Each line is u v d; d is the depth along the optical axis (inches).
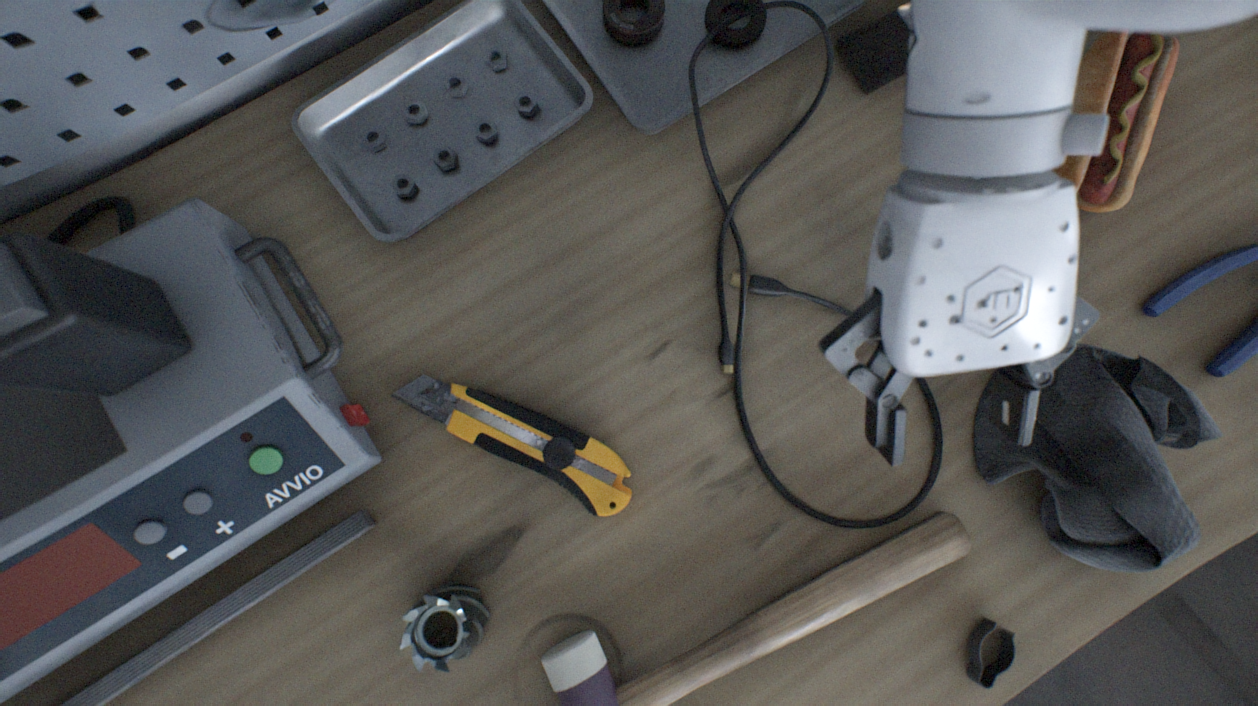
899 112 24.23
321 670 20.54
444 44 24.36
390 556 21.18
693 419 22.04
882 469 21.74
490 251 23.17
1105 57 22.72
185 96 21.49
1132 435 20.15
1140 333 22.66
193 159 23.80
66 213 23.38
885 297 15.62
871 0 25.12
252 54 21.53
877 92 24.39
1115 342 22.59
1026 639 20.77
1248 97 24.31
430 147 23.86
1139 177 23.75
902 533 20.90
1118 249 23.23
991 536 21.35
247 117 24.12
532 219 23.41
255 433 19.21
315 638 20.71
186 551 19.54
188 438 18.79
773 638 19.79
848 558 21.20
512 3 23.85
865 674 20.55
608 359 22.43
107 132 21.12
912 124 14.63
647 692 19.45
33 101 19.27
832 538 21.32
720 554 21.21
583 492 20.80
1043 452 21.27
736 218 23.43
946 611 20.91
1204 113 24.21
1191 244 23.27
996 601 20.98
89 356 16.68
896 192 15.36
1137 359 21.16
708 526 21.37
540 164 23.82
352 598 20.94
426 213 22.19
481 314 22.72
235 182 23.63
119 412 18.93
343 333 22.58
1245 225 23.40
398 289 22.89
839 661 20.62
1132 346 22.57
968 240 14.61
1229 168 23.80
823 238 23.29
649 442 21.88
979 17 12.94
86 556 18.81
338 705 20.35
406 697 20.39
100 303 16.36
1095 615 20.92
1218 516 21.53
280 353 19.28
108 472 18.61
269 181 23.65
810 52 24.70
